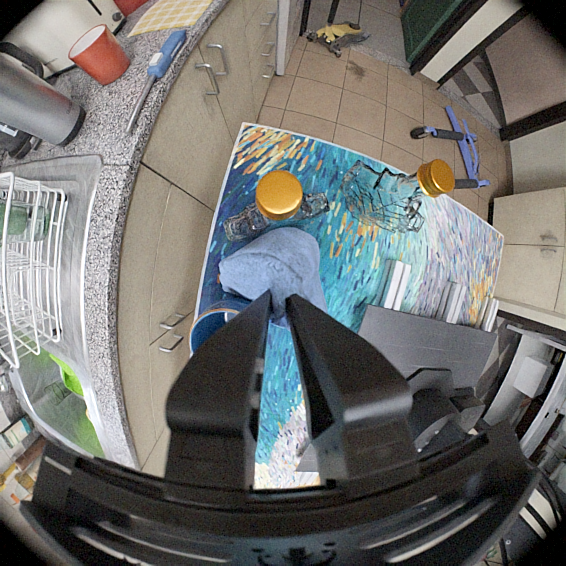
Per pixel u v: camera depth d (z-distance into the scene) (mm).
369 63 949
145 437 418
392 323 271
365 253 291
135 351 377
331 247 288
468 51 478
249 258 107
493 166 1093
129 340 351
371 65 952
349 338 64
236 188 270
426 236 291
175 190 417
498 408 1246
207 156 525
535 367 998
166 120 281
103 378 268
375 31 873
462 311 316
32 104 87
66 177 213
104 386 271
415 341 278
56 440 302
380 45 908
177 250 518
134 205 290
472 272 306
